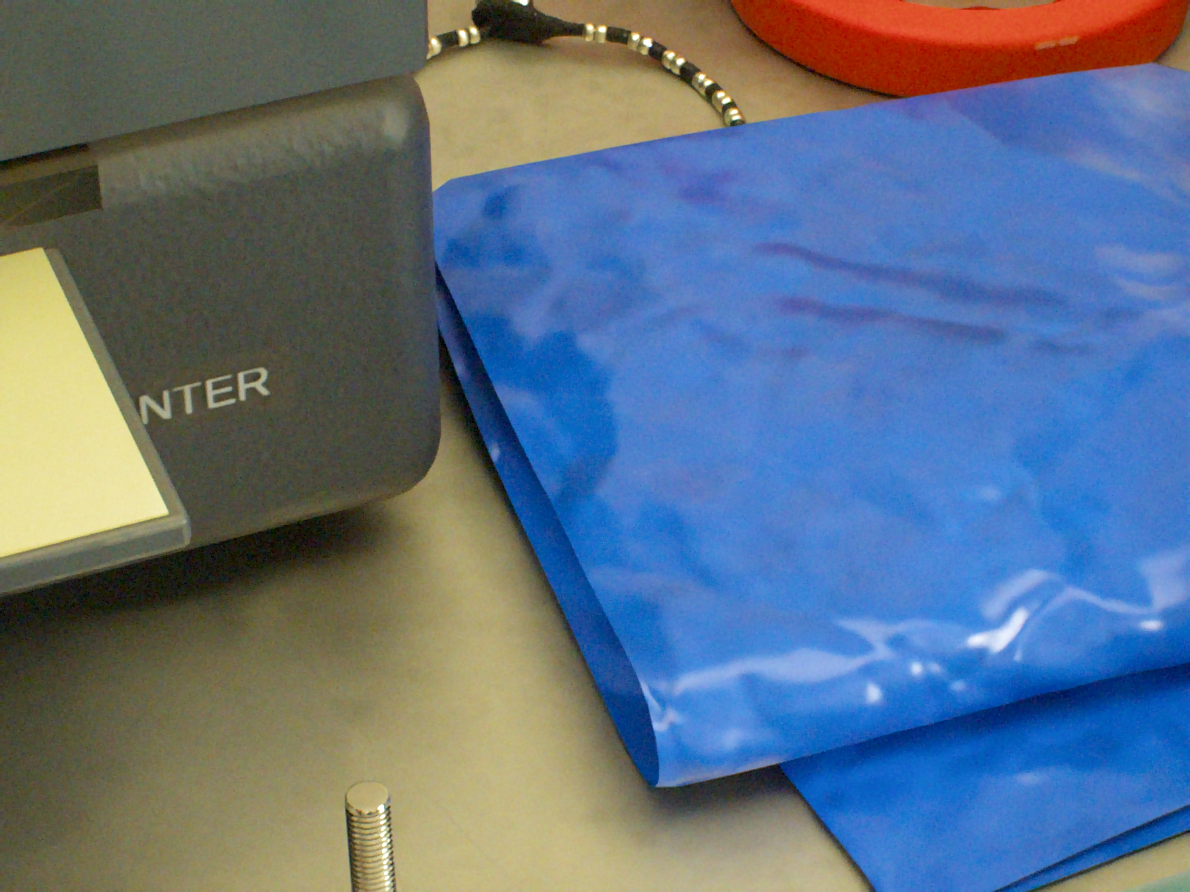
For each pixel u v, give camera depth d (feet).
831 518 1.136
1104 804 1.098
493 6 1.540
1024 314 1.240
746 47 1.544
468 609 1.199
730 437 1.177
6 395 1.000
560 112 1.493
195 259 1.097
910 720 1.107
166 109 1.063
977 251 1.280
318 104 1.093
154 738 1.139
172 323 1.110
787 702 1.089
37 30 1.024
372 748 1.136
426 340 1.169
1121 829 1.087
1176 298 1.255
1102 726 1.133
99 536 0.945
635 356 1.231
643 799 1.115
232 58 1.062
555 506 1.178
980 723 1.135
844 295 1.251
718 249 1.277
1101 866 1.087
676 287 1.259
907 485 1.150
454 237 1.309
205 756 1.132
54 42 1.030
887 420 1.178
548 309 1.264
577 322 1.255
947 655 1.101
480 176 1.343
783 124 1.368
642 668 1.090
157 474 0.969
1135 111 1.376
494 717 1.150
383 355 1.157
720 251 1.276
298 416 1.158
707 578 1.119
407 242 1.133
